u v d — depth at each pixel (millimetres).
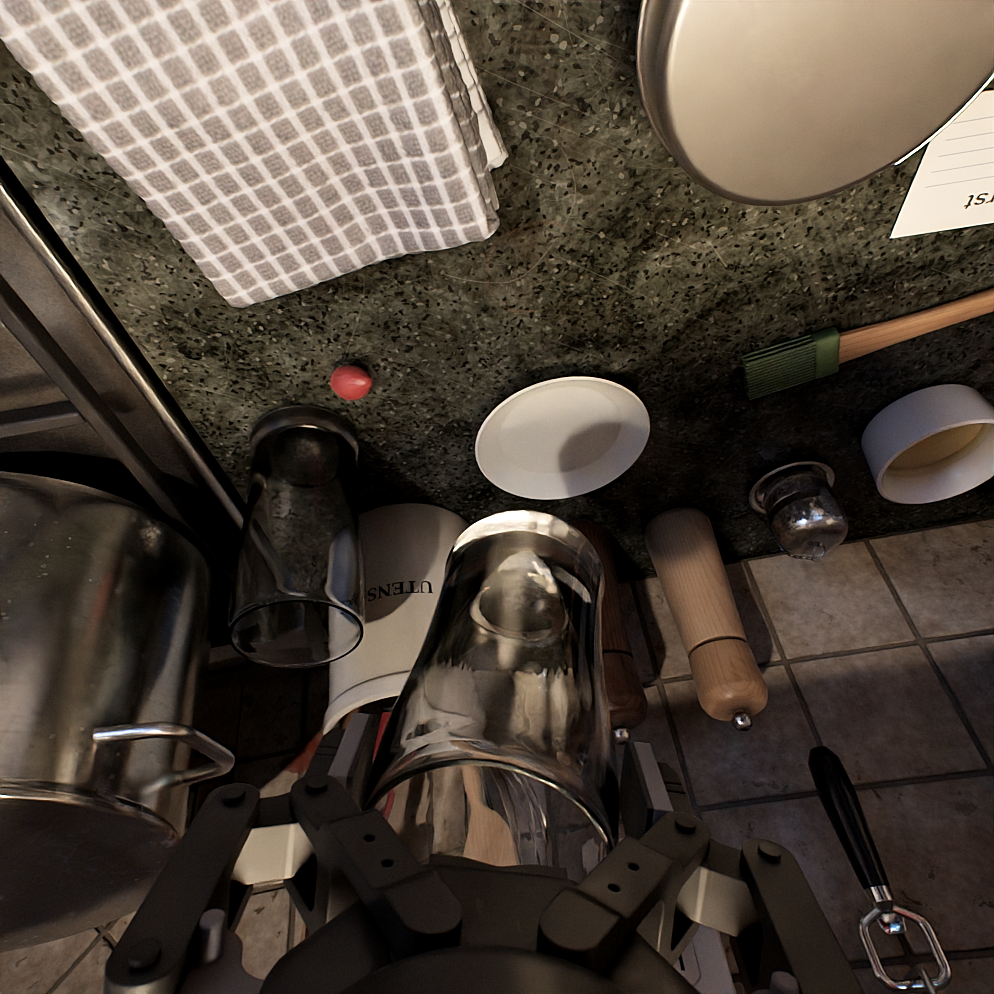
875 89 357
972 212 493
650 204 463
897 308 543
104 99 327
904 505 713
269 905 637
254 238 383
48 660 451
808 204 476
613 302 510
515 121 419
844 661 676
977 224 500
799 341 551
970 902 568
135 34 312
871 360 576
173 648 519
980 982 544
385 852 178
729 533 718
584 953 155
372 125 343
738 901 200
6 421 488
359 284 480
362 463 596
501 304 501
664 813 215
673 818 211
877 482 613
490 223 376
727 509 690
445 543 619
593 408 571
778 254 499
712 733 657
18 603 460
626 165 444
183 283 468
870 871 549
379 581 589
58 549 489
